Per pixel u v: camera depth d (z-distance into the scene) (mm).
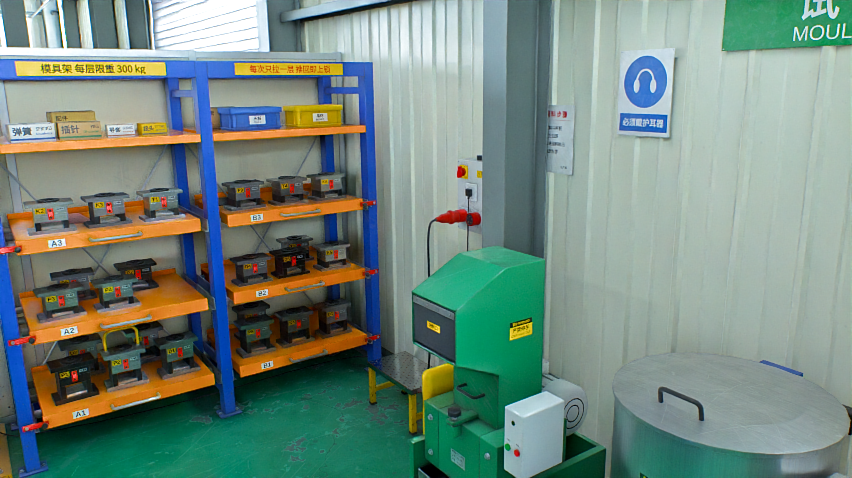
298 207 3705
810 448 1564
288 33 4790
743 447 1569
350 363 4351
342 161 4523
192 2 6605
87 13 11764
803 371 2162
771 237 2186
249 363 3712
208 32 6298
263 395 3917
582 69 2745
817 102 1999
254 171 4182
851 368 2039
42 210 3061
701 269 2418
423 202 3844
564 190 2922
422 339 2192
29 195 3496
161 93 3783
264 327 3819
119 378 3453
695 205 2402
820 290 2083
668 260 2529
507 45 2681
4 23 9464
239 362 3727
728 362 2005
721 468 1593
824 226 2047
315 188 3914
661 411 1728
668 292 2549
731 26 2182
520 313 2170
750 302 2280
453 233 3648
